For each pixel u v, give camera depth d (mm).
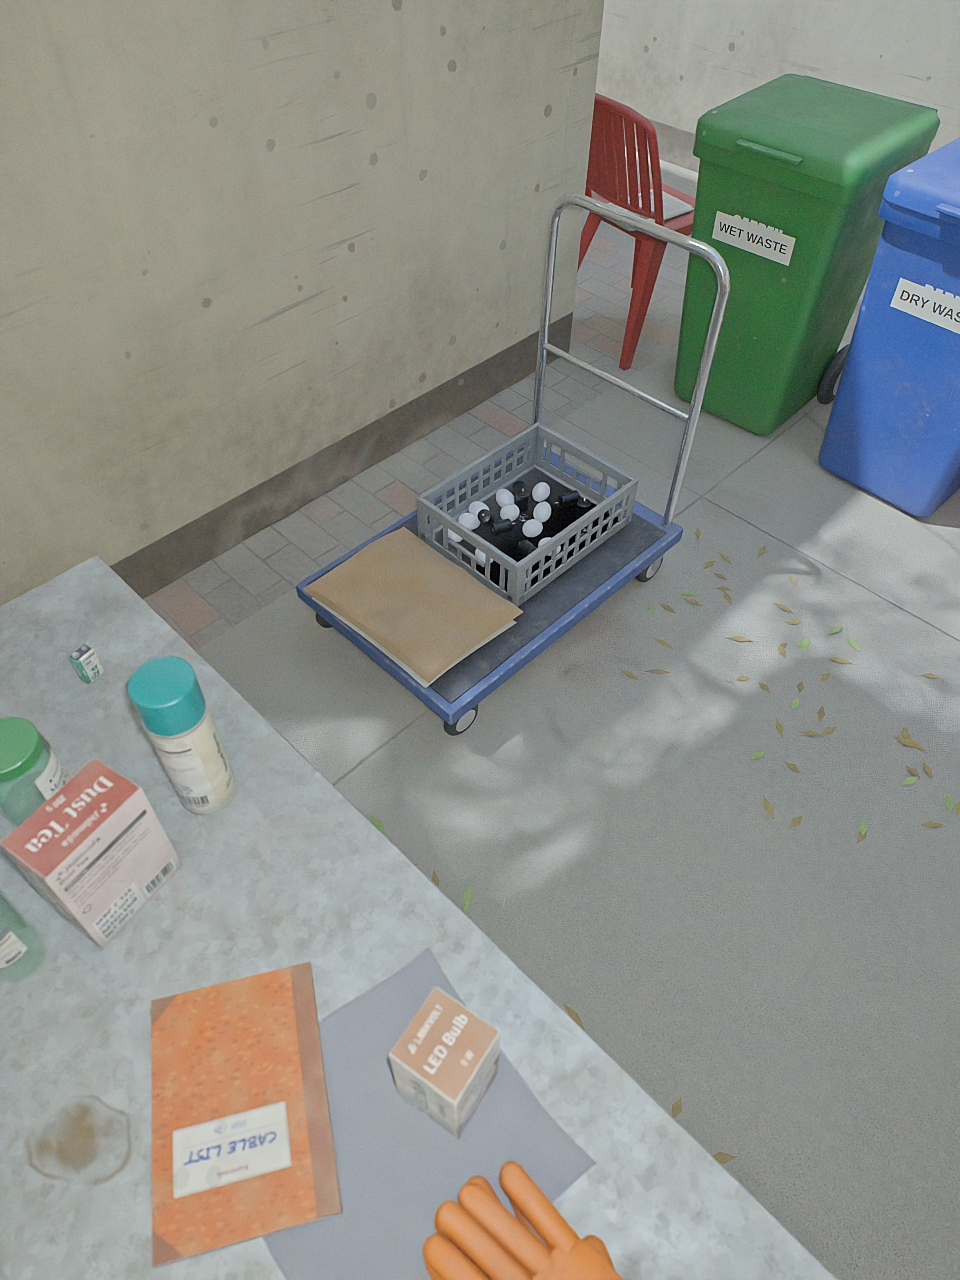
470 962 856
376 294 2323
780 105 2271
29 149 1555
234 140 1814
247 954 860
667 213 2873
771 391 2639
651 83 4089
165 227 1810
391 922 882
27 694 1068
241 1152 739
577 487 2337
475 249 2499
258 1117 756
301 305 2167
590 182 2869
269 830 948
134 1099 775
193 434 2145
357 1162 743
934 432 2328
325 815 961
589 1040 809
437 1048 688
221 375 2110
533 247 2675
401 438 2720
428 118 2134
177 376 2024
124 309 1843
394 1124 762
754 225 2337
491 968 852
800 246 2299
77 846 763
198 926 878
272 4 1720
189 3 1612
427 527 2207
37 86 1512
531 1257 666
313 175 1992
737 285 2499
